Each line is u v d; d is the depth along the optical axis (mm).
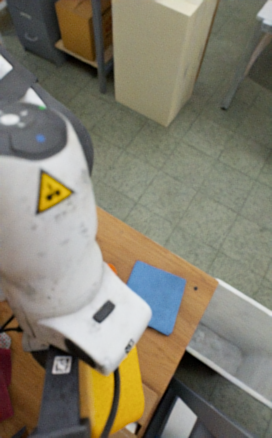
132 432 614
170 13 1432
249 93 2287
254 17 2665
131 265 802
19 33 2232
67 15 1888
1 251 178
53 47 2175
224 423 493
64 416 201
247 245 1783
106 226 846
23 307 216
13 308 228
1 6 2636
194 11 1409
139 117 2162
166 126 2119
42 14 1935
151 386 687
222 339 1562
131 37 1674
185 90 2039
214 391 1468
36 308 213
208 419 561
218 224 1834
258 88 2311
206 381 1484
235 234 1809
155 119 2126
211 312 1354
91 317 226
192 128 2134
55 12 2019
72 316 223
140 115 2170
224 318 1315
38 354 314
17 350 711
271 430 1408
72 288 214
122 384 400
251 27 2607
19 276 195
